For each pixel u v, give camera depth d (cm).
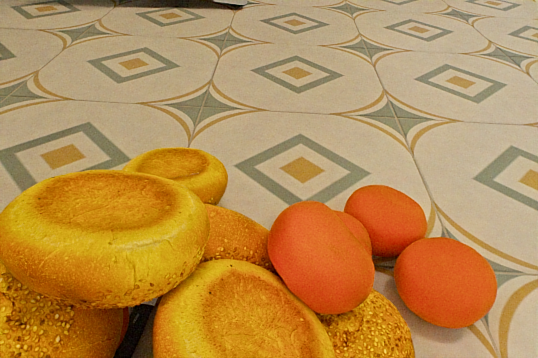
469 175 34.7
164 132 37.9
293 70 50.6
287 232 16.9
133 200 16.0
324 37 60.9
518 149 38.3
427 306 21.1
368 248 22.2
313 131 39.2
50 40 54.9
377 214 24.4
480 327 23.1
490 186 33.6
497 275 26.1
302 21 66.6
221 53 54.3
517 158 37.1
